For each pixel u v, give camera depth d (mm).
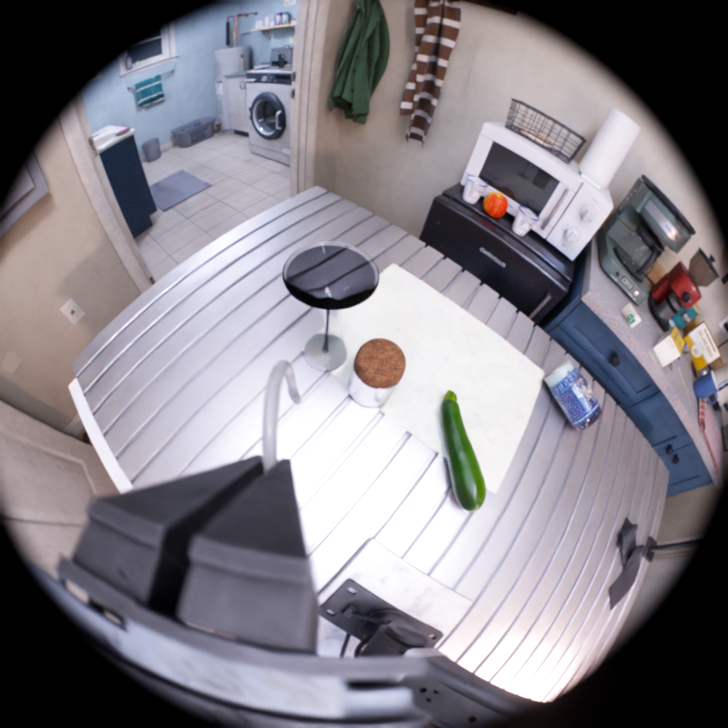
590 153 510
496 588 343
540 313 758
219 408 434
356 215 698
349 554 360
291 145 1240
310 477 407
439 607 318
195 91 2085
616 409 539
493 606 327
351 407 465
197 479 82
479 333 569
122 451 375
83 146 395
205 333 497
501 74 601
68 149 358
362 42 674
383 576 338
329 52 771
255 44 1808
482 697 99
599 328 626
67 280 645
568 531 393
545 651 266
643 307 598
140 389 424
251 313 522
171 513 54
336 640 281
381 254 651
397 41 683
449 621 305
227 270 564
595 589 326
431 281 617
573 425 470
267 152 2238
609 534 387
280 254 600
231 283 550
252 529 56
